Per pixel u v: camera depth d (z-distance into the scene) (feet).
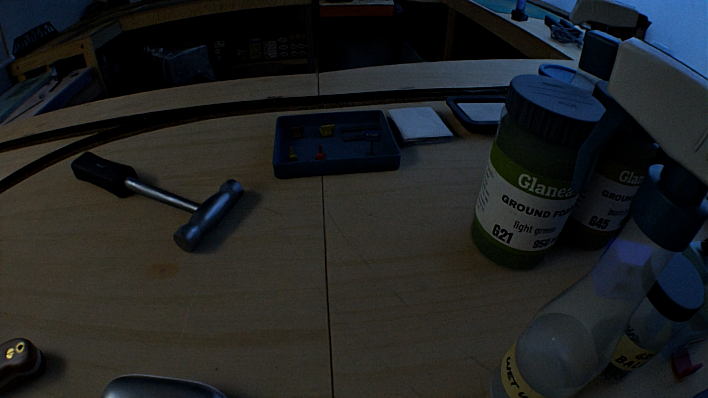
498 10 4.349
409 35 8.776
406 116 1.638
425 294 0.960
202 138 1.616
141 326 0.869
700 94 0.231
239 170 1.409
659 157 0.896
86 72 4.694
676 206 0.292
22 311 0.852
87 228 1.159
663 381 0.654
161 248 1.091
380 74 2.175
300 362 0.814
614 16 0.953
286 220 1.189
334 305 0.940
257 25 8.378
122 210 1.235
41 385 0.680
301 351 0.837
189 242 1.033
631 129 0.760
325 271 1.028
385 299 0.952
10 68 4.486
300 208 1.233
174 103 1.952
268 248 1.095
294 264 1.048
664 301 0.507
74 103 4.460
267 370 0.796
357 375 0.788
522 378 0.583
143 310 0.909
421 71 2.231
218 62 7.439
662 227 0.315
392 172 1.383
